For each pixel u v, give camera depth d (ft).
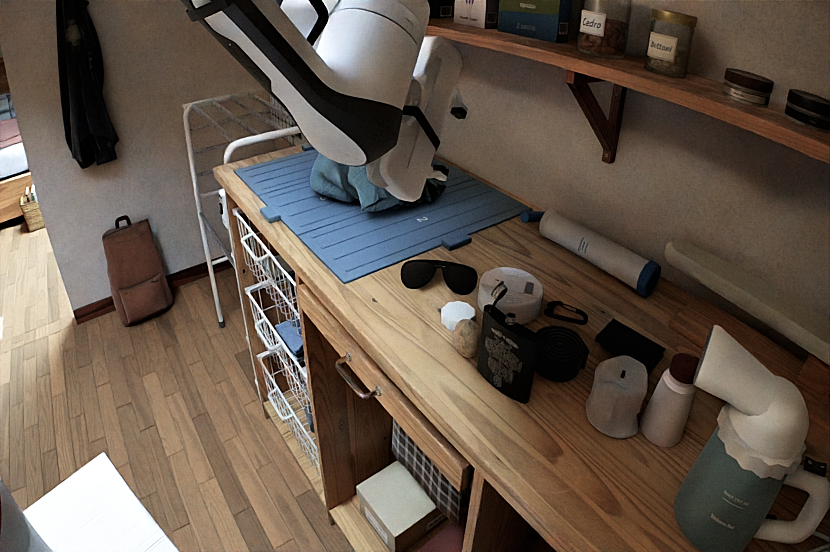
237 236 4.638
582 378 2.289
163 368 6.395
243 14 1.025
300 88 1.228
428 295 2.804
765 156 2.295
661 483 1.796
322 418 3.997
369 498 4.311
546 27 2.870
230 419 5.781
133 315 6.881
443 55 2.050
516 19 3.021
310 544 4.544
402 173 2.016
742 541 1.453
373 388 2.699
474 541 2.334
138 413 5.709
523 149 3.764
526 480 1.830
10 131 10.082
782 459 1.280
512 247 3.272
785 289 2.382
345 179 3.560
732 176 2.488
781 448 1.268
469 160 4.313
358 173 3.536
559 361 2.222
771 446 1.281
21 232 9.492
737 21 2.196
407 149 2.022
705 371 1.360
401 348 2.436
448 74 2.095
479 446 1.964
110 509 1.712
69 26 5.027
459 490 2.228
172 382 6.196
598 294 2.860
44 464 4.896
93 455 5.110
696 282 2.860
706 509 1.493
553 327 2.422
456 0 3.384
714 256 2.529
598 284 2.947
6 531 1.002
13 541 1.024
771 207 2.342
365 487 4.405
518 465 1.888
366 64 1.338
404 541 4.182
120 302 6.802
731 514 1.421
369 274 2.958
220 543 4.455
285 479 5.143
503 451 1.944
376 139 1.395
